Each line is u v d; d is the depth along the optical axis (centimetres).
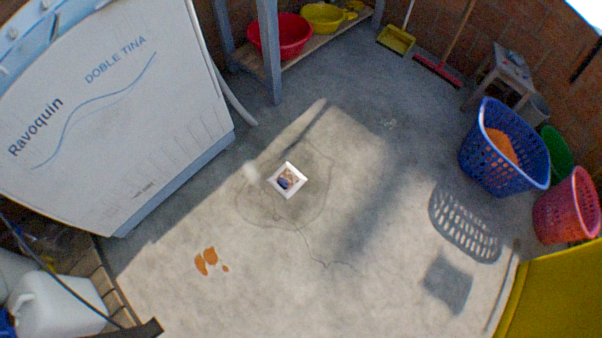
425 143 107.7
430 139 108.9
